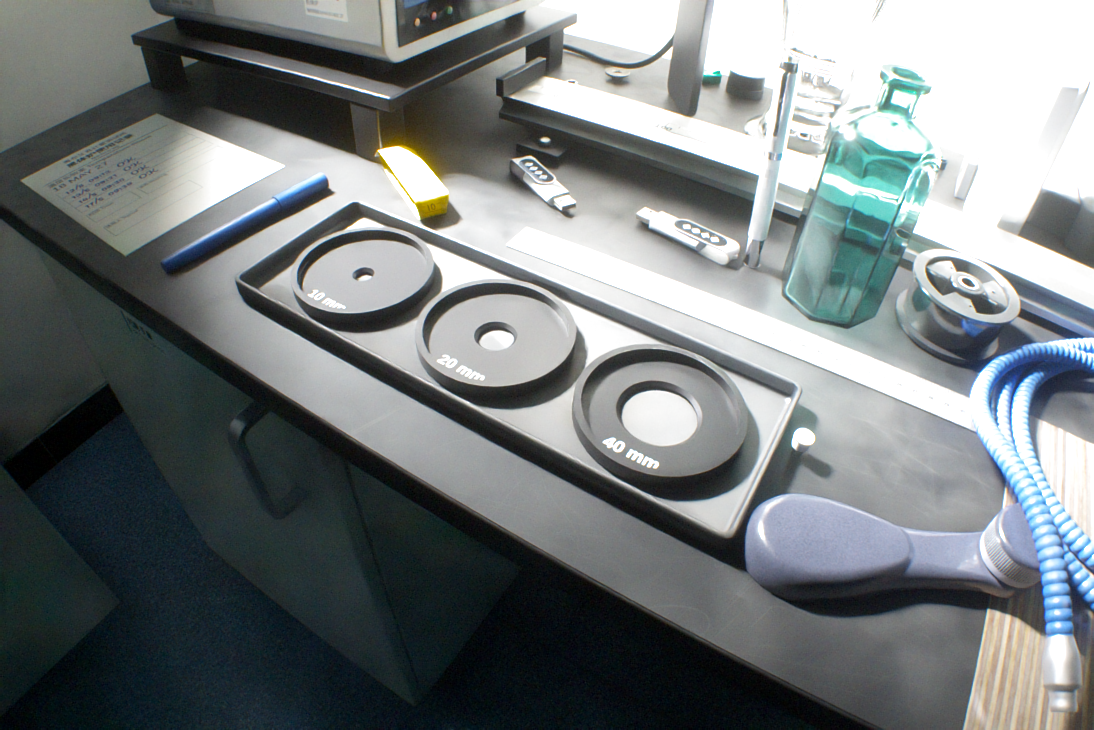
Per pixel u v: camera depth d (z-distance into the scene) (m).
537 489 0.307
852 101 0.639
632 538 0.290
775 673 0.246
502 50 0.562
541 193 0.480
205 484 0.750
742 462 0.318
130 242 0.437
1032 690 0.233
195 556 1.119
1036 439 0.334
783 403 0.346
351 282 0.399
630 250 0.444
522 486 0.308
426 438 0.326
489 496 0.303
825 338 0.389
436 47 0.551
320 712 0.944
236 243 0.438
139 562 1.100
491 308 0.386
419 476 0.310
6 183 0.503
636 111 0.537
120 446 1.281
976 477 0.316
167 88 0.631
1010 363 0.353
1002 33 0.516
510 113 0.558
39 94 0.942
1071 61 0.389
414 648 0.775
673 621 0.262
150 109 0.603
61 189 0.491
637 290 0.412
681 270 0.431
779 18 0.629
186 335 0.374
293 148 0.538
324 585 0.705
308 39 0.508
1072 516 0.296
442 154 0.532
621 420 0.335
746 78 0.630
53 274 0.626
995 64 0.536
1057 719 0.224
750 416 0.339
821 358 0.375
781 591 0.267
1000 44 0.523
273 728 0.919
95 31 0.978
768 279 0.428
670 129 0.514
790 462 0.322
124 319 0.553
